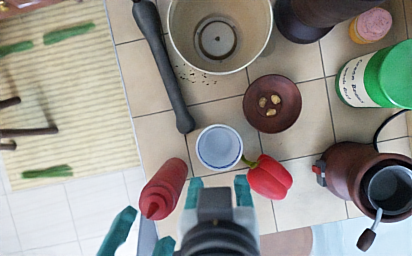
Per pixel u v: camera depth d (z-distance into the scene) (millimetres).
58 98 1196
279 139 469
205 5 419
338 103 459
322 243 1081
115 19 457
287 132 467
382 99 352
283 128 440
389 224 581
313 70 455
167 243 271
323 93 459
